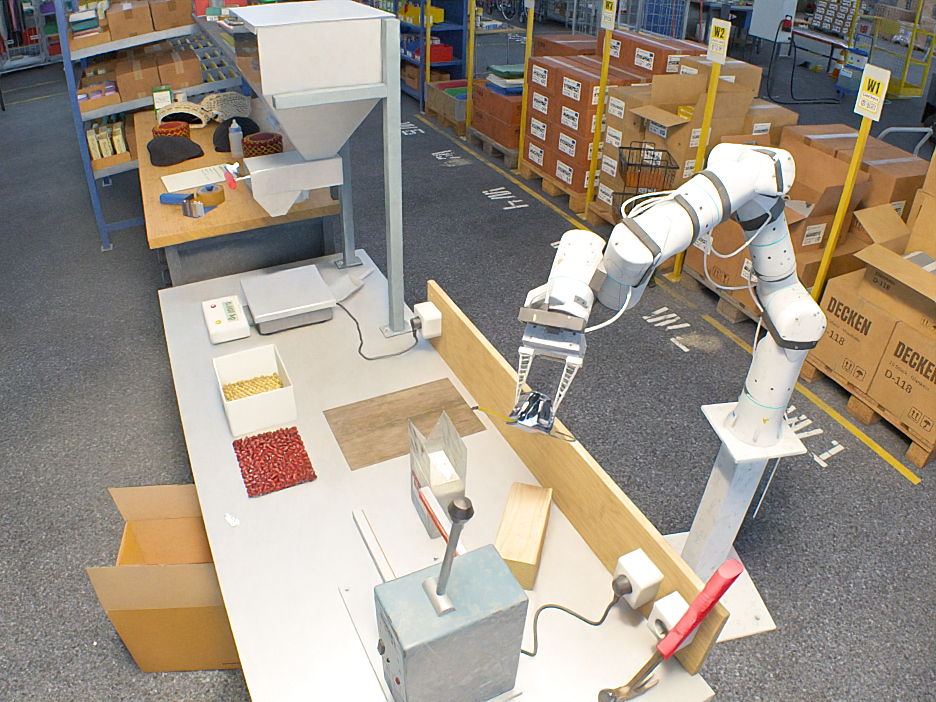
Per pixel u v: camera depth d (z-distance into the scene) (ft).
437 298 6.072
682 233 4.038
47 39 32.090
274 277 6.932
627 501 4.048
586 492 4.419
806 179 11.121
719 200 4.113
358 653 3.820
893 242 9.067
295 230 8.502
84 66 14.611
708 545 6.444
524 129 16.933
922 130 12.373
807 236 10.106
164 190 8.605
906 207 10.545
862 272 9.845
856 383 9.511
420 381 6.027
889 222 9.177
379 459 5.192
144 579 5.218
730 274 11.549
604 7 12.783
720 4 34.959
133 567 5.140
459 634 2.978
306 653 3.795
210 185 8.126
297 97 4.966
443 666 3.086
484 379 5.532
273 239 8.425
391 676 3.369
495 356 5.257
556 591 4.247
